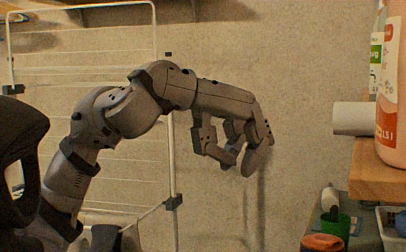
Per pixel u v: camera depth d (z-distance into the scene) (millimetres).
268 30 1672
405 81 433
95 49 1938
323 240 747
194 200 1894
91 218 1389
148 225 1990
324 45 1613
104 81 1949
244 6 1689
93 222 1385
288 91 1682
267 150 1749
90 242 1398
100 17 1906
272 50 1680
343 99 1621
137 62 1880
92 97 585
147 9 1825
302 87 1663
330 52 1610
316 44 1621
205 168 1852
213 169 1840
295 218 1753
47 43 2016
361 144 583
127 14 1861
